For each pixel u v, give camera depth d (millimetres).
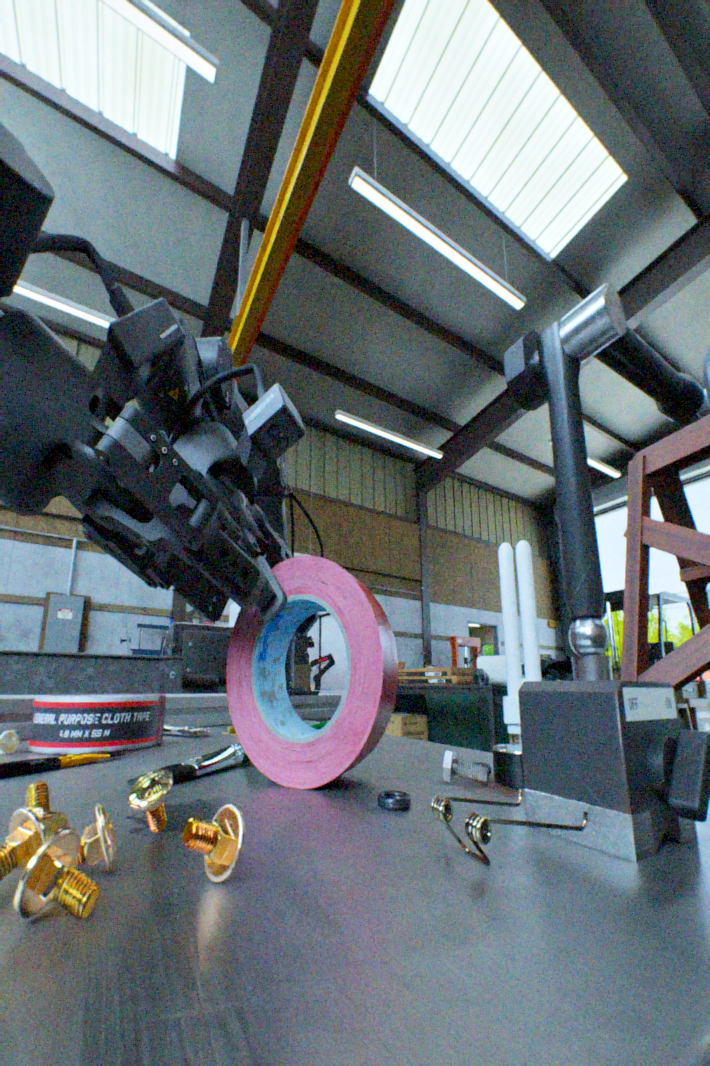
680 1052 77
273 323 5940
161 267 5159
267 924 117
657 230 5013
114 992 90
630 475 935
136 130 4005
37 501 217
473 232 4944
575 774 183
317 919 119
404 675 3687
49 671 743
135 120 3940
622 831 164
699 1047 78
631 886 141
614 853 166
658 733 184
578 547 212
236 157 4199
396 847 173
